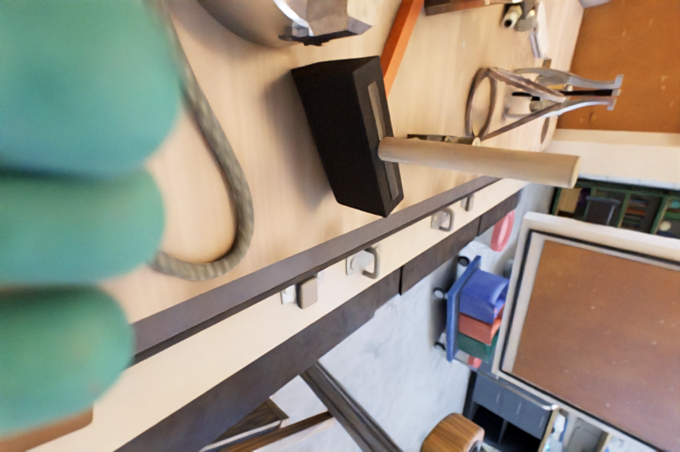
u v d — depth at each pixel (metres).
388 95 0.279
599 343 1.052
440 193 0.472
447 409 3.513
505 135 0.589
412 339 2.194
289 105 0.220
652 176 0.785
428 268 0.644
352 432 0.716
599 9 0.785
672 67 0.738
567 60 0.802
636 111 0.796
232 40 0.181
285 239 0.249
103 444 0.225
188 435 0.307
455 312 2.204
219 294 0.232
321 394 0.786
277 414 0.802
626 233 0.924
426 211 0.452
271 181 0.225
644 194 4.330
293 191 0.243
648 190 4.619
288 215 0.245
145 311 0.183
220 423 0.334
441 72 0.360
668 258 0.853
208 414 0.319
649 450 1.079
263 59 0.197
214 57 0.176
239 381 0.339
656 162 0.774
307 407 1.447
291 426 0.674
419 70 0.327
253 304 0.268
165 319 0.207
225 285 0.234
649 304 0.918
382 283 0.530
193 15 0.163
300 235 0.261
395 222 0.395
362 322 0.502
